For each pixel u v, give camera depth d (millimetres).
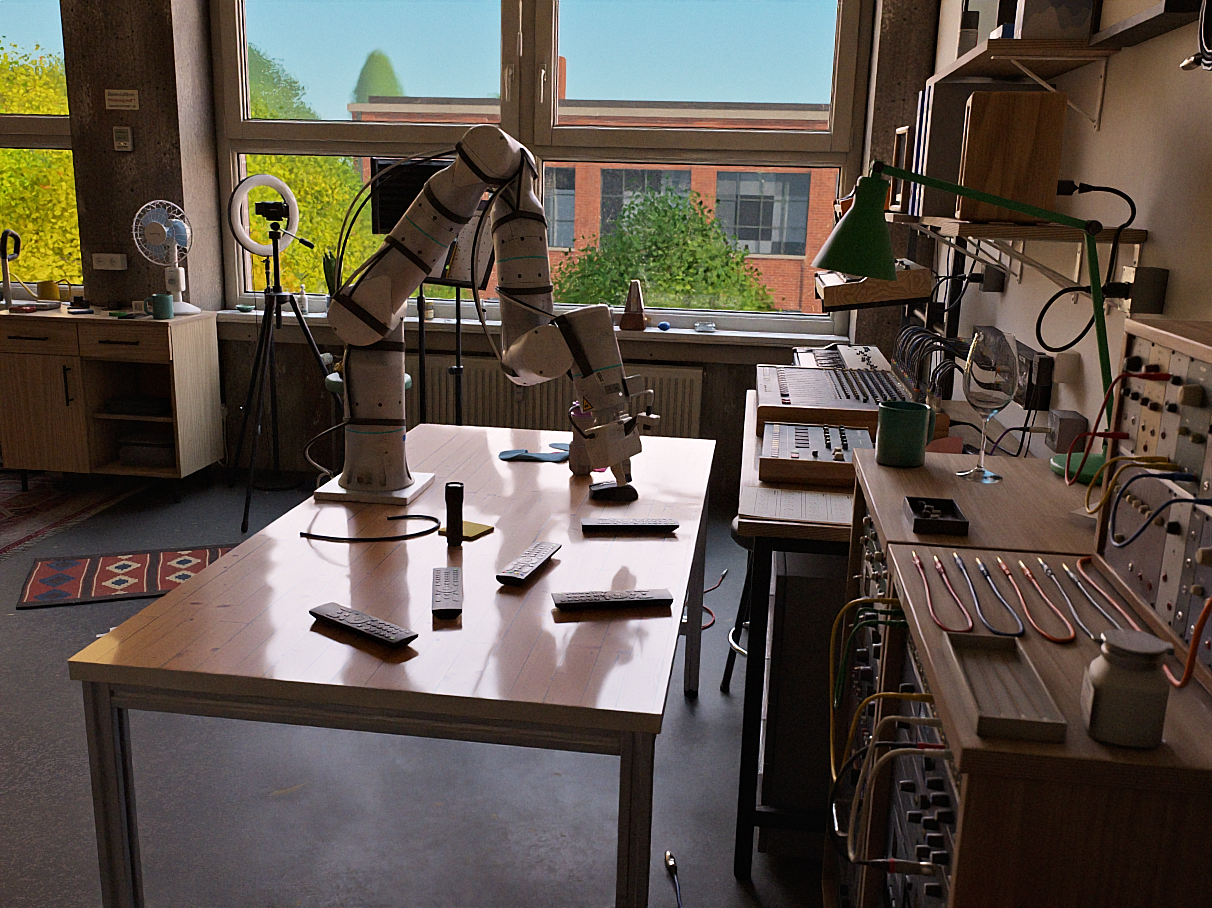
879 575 1663
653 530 2096
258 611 1659
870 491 1640
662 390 4787
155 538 4218
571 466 2500
